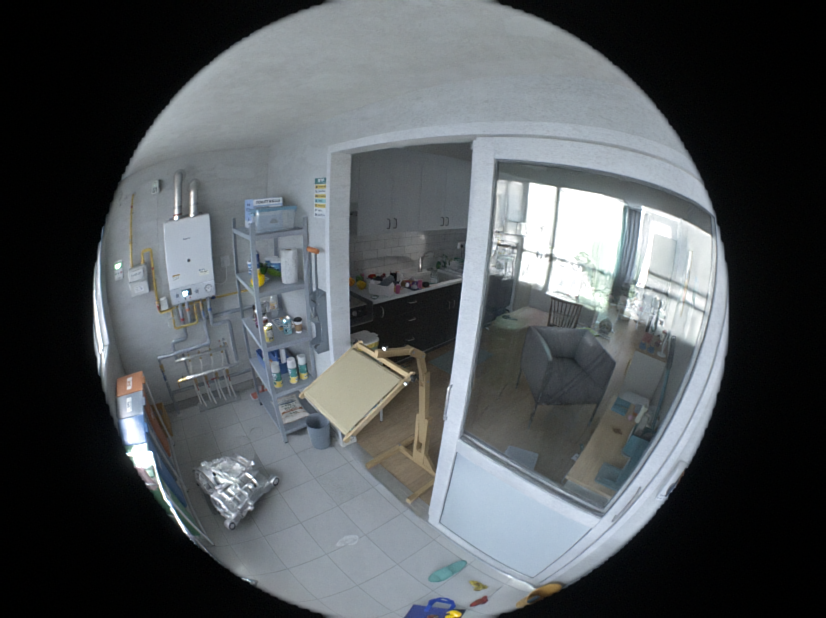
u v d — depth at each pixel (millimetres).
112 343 1504
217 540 1150
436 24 445
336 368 1555
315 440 2183
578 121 634
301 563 1237
